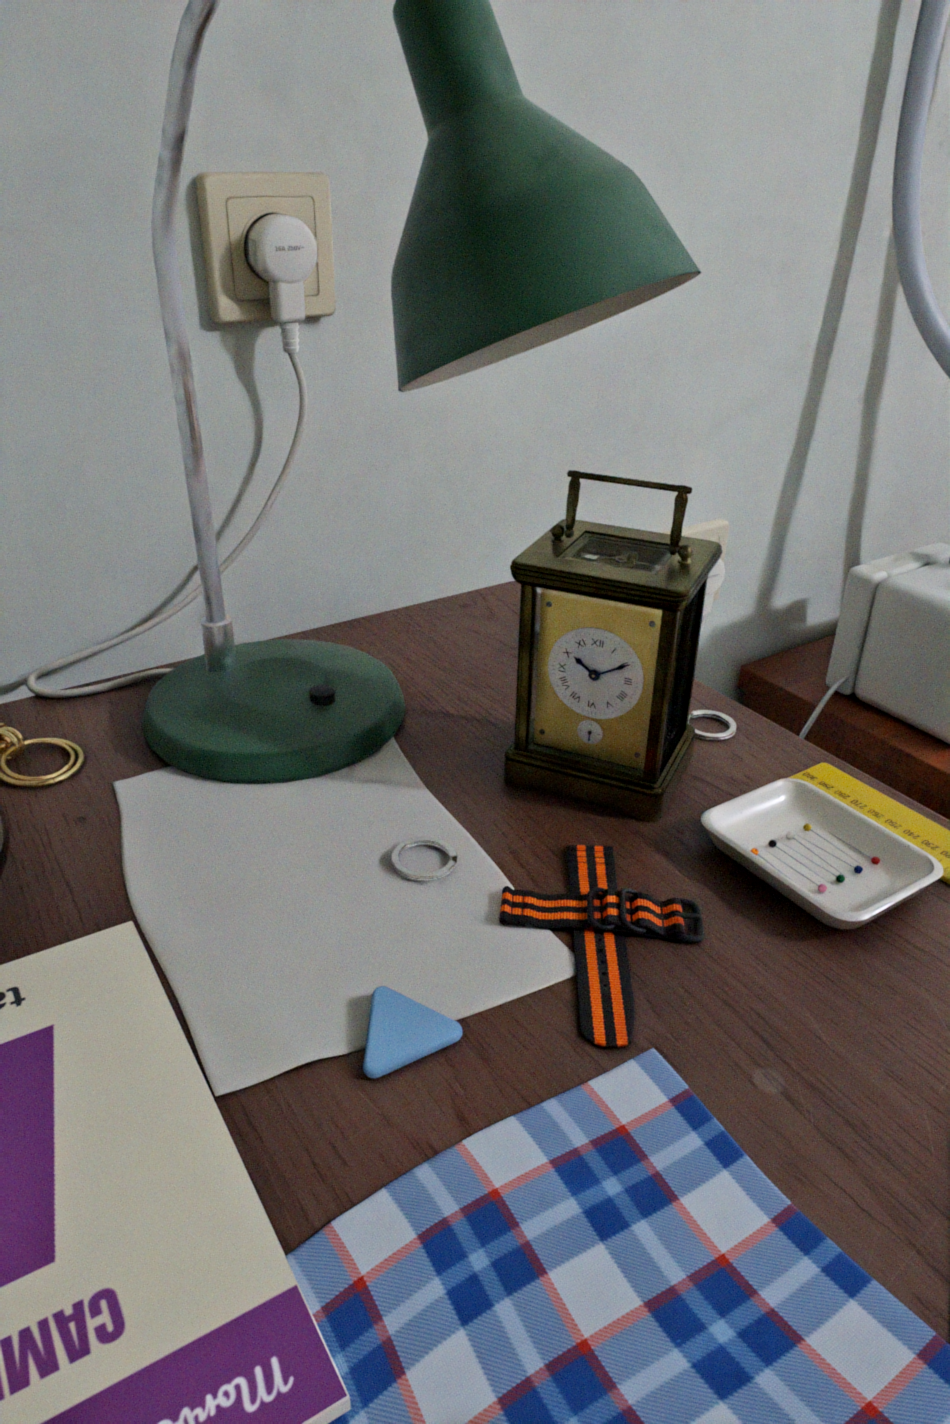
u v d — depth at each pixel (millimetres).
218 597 558
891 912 432
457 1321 279
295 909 427
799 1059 362
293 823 482
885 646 919
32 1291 279
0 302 552
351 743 524
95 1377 259
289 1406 254
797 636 1101
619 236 338
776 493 980
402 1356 271
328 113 604
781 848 463
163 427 629
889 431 1037
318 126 604
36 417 586
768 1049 366
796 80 785
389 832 477
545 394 779
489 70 353
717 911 431
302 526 711
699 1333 277
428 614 701
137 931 416
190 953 402
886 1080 354
